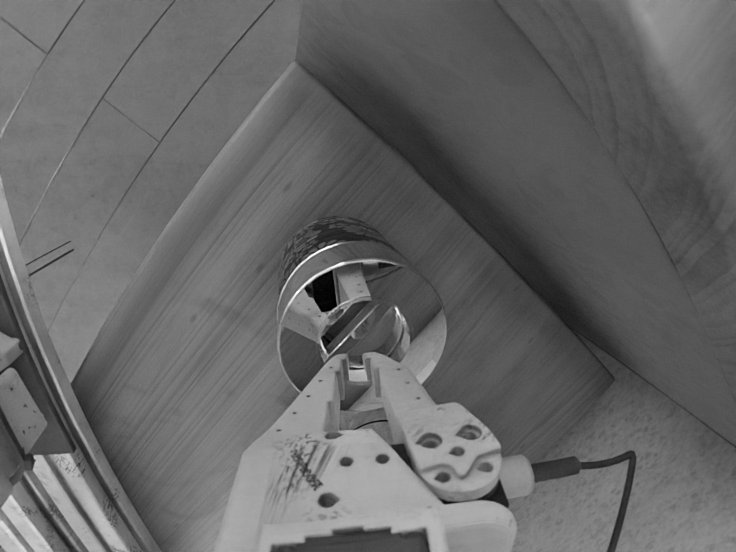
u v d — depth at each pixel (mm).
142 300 245
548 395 351
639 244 141
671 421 336
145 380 264
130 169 785
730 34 54
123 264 849
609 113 75
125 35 687
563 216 185
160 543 323
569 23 61
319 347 171
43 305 834
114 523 260
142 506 303
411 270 168
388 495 73
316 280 161
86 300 856
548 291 393
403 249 270
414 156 330
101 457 270
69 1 633
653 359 266
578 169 133
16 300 209
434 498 72
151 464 289
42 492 265
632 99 65
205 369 270
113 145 759
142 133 766
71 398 248
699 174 66
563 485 389
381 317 173
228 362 272
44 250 794
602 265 197
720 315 102
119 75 713
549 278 336
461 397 327
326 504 76
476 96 145
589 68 68
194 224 236
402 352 185
